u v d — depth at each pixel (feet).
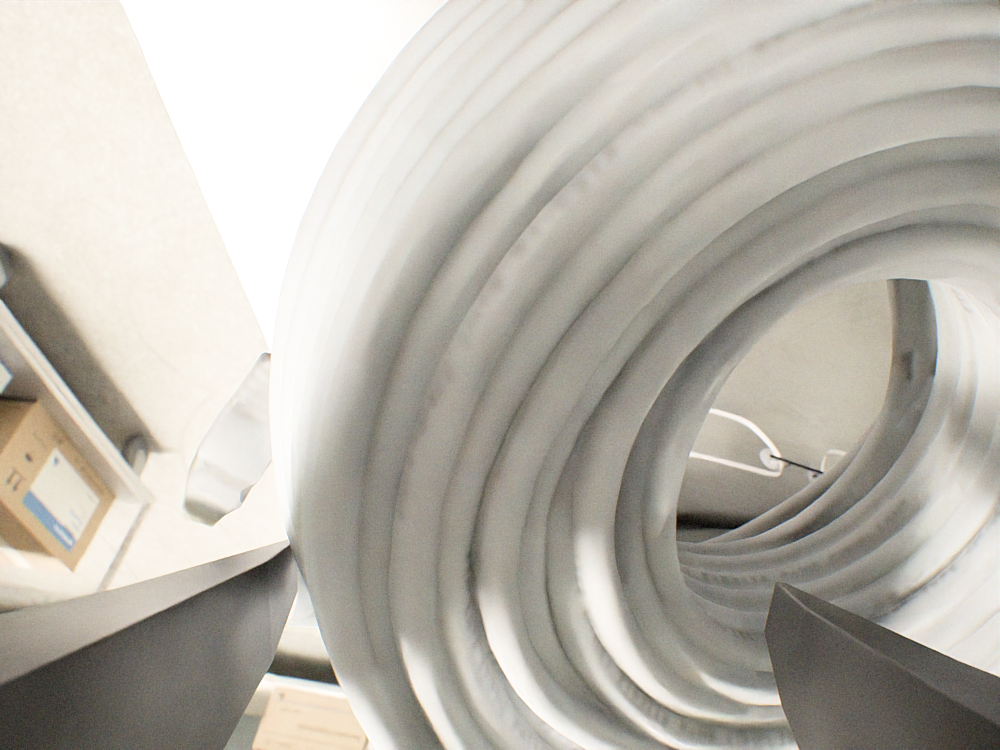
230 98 1.023
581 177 0.303
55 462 6.500
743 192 0.311
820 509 0.577
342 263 0.336
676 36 0.295
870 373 1.164
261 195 1.135
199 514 0.481
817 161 0.312
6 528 6.348
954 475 0.502
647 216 0.307
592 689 0.431
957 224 0.364
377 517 0.341
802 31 0.300
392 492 0.338
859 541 0.536
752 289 0.339
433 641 0.371
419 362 0.316
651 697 0.442
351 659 0.358
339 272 0.337
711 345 0.368
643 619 0.423
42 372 5.957
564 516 0.379
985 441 0.485
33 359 5.867
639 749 0.446
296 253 0.380
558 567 0.389
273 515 7.979
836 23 0.300
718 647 0.456
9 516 6.159
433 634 0.370
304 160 1.076
